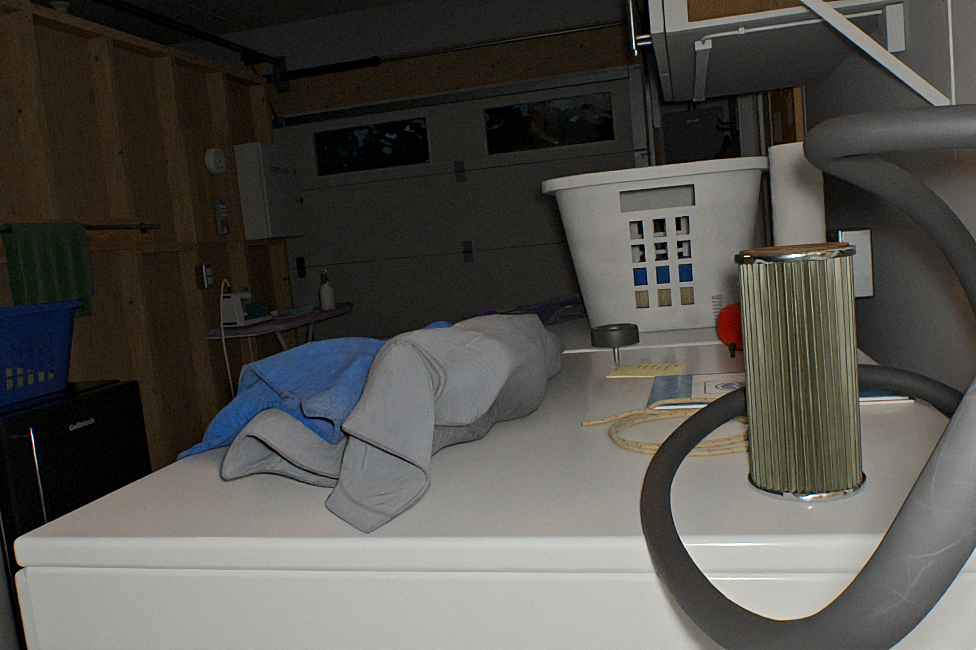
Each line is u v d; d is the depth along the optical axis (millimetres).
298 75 5523
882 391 694
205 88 3889
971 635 411
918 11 969
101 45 3102
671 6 1080
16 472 1876
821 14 893
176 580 521
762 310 475
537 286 5368
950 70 862
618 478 555
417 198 5483
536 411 788
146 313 3225
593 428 699
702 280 1230
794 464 482
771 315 472
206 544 513
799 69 1476
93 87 3134
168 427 3449
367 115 5490
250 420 668
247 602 510
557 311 1528
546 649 467
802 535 428
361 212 5590
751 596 435
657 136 5116
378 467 555
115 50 3274
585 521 480
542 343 739
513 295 5414
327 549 492
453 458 647
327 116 5505
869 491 481
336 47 5535
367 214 5582
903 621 189
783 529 438
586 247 1266
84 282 2745
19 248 2494
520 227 5344
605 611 455
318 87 5601
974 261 437
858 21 1123
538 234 5322
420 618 483
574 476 569
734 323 998
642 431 673
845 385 471
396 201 5521
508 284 5413
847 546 420
